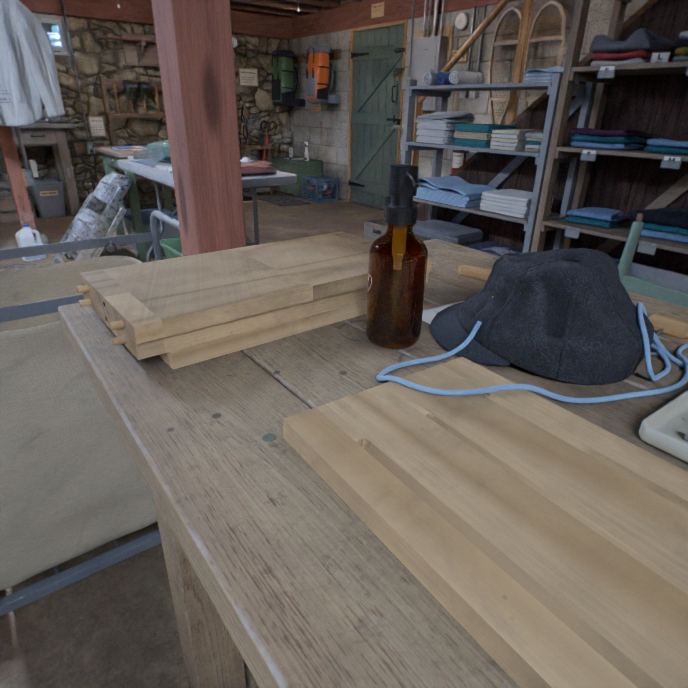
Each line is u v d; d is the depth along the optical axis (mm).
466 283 758
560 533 287
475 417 394
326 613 258
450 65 3487
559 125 2529
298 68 6376
